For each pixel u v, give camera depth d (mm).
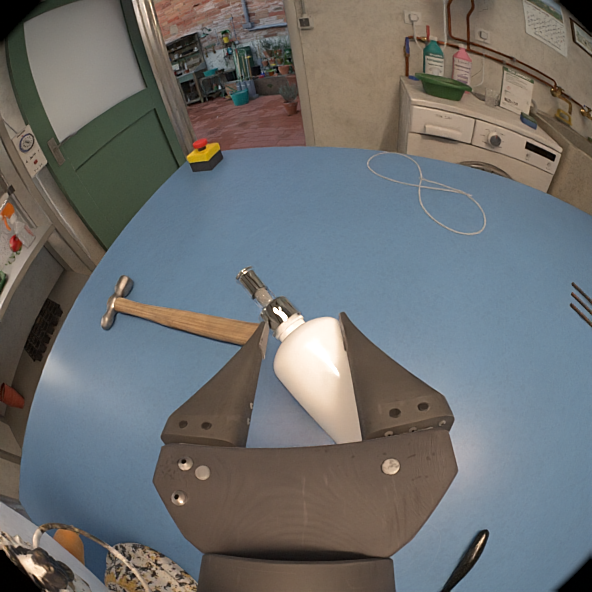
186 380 312
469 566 113
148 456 254
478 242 376
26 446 238
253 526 53
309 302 355
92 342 364
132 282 411
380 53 816
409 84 718
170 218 523
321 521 54
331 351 157
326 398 150
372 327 322
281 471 71
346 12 653
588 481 104
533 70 481
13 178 538
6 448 462
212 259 426
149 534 187
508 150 569
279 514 57
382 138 1236
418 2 483
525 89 472
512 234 378
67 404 298
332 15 684
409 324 316
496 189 458
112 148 987
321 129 1291
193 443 94
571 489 118
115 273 453
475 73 705
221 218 488
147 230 515
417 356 292
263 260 408
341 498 60
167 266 435
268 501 61
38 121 460
